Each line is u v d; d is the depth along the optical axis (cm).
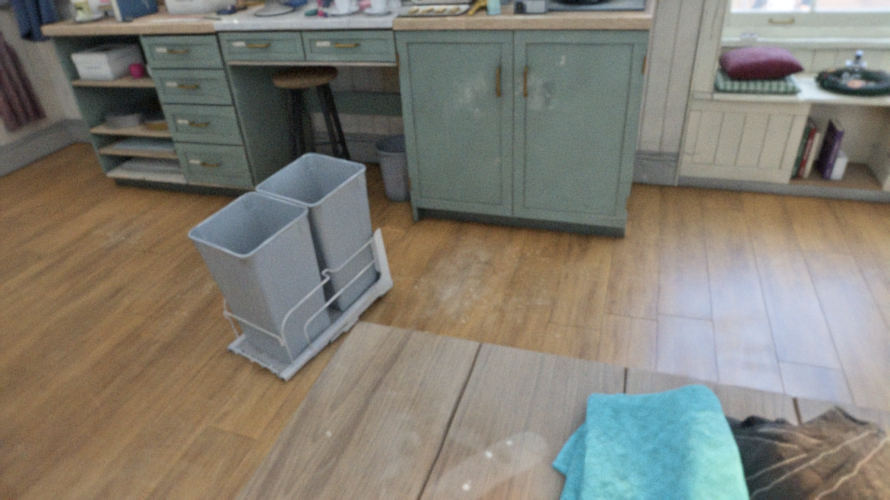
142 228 284.3
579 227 247.7
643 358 181.9
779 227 241.0
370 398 67.4
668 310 200.8
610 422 58.6
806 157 255.9
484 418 63.5
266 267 167.1
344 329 203.2
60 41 288.1
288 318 182.6
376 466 59.2
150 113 314.8
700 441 50.9
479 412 64.3
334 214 185.9
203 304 225.1
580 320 200.0
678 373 175.2
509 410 64.2
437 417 64.2
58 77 382.1
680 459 50.5
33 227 294.9
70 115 397.5
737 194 268.1
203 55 258.0
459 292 219.3
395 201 288.0
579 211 236.9
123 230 284.1
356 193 192.1
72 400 184.7
